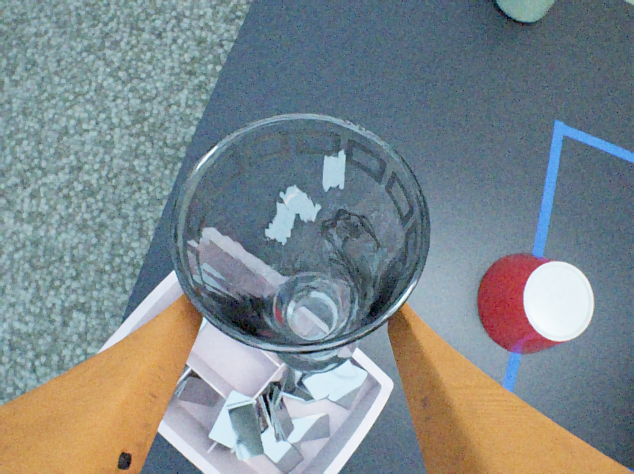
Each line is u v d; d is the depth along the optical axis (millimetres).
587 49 607
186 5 1517
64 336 1303
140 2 1517
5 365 1281
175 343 98
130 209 1379
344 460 363
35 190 1383
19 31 1490
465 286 539
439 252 546
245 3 1523
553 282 466
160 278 532
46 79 1455
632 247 554
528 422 67
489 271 537
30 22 1497
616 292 542
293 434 417
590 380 521
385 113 577
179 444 359
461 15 609
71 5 1512
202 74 1468
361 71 588
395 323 117
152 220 1374
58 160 1403
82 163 1402
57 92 1447
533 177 567
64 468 52
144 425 78
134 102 1444
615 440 508
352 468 498
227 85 579
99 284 1335
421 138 572
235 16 1512
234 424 370
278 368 395
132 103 1444
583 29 614
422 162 566
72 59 1471
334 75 585
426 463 81
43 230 1360
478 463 59
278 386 424
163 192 1391
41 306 1317
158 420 87
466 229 552
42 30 1491
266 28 596
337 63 589
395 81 586
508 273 501
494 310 505
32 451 53
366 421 380
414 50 596
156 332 92
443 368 84
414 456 502
